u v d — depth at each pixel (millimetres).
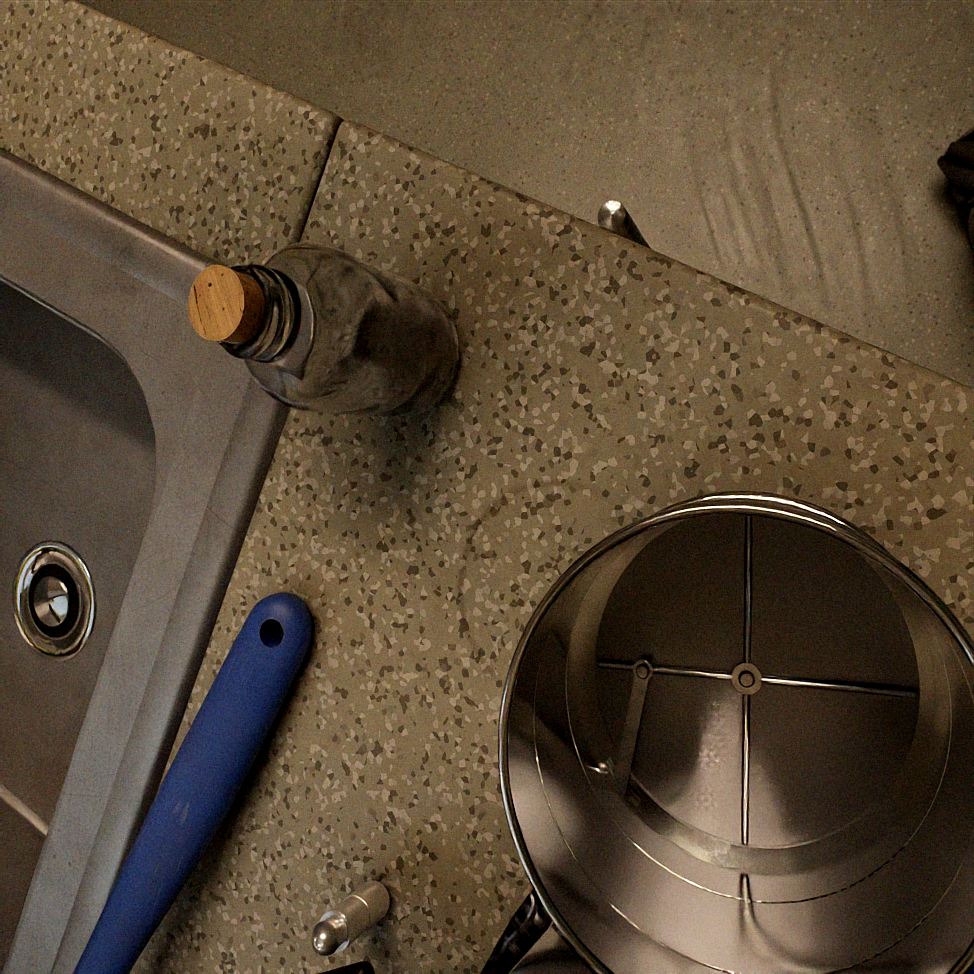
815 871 216
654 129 1123
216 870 308
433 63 1231
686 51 1106
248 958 305
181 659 306
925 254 1016
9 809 572
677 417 245
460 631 271
